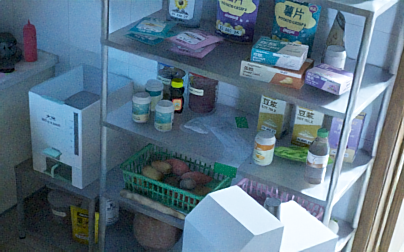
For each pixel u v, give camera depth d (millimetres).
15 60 3238
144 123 2826
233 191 1928
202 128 2791
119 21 3086
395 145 2701
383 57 2570
